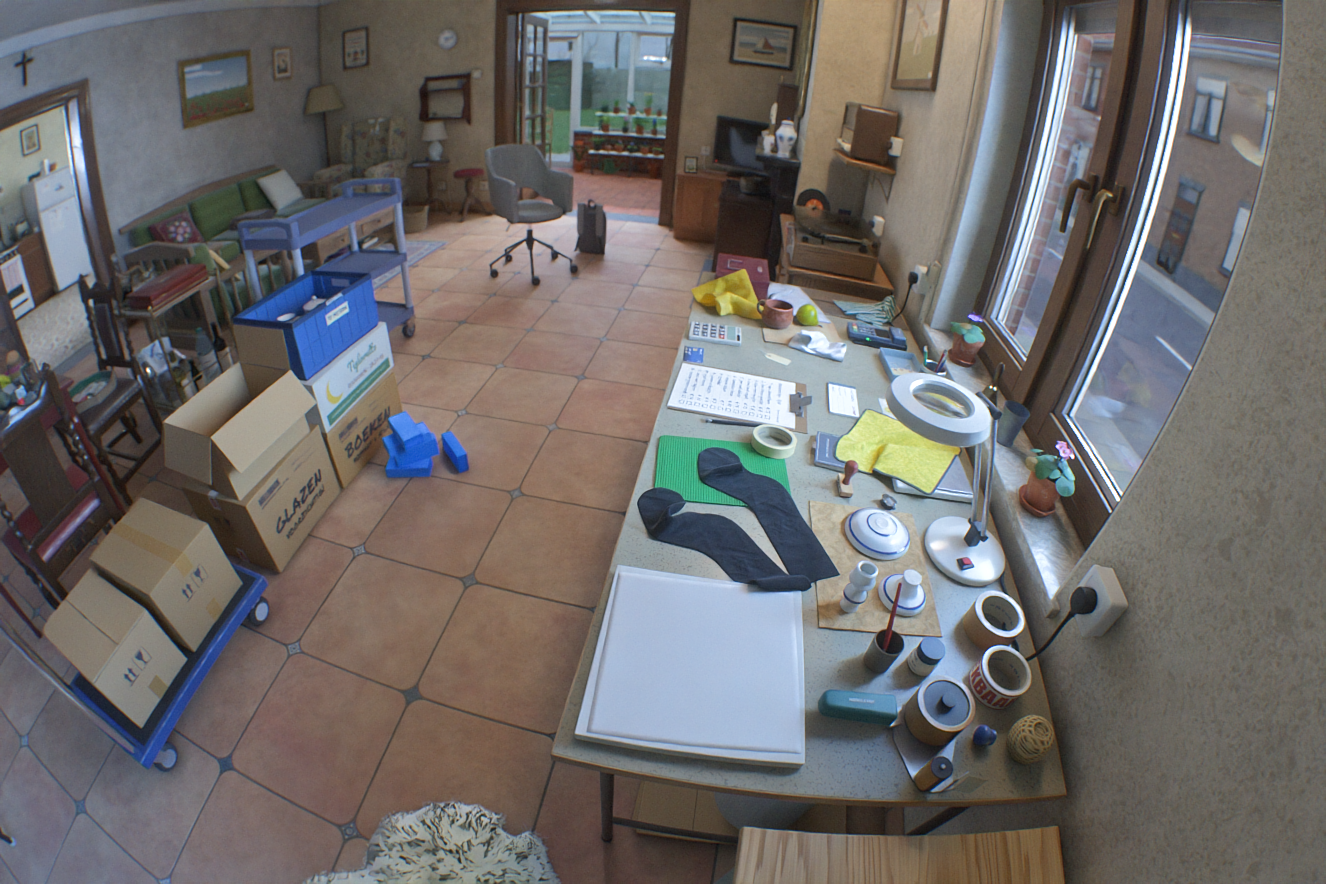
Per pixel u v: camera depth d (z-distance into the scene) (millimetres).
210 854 872
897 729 679
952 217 1489
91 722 1019
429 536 1895
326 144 4895
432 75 4583
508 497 2090
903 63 2000
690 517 993
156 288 1763
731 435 1220
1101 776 522
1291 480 320
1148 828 387
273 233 2143
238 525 1547
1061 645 729
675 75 4327
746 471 1114
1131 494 628
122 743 852
